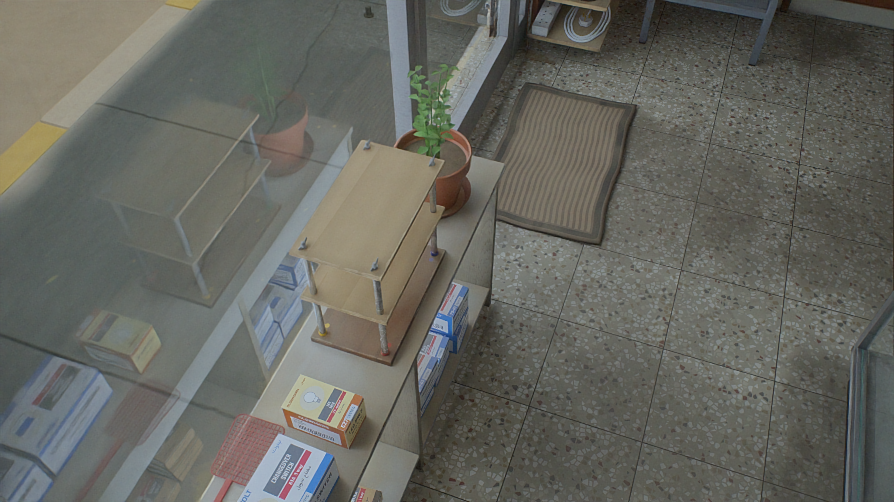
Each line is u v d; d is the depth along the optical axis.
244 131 2.735
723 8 2.840
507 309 2.236
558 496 1.878
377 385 1.449
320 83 2.907
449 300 1.932
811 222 2.449
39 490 1.892
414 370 1.556
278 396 1.434
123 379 2.091
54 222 2.459
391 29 1.829
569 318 2.215
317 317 1.457
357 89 2.884
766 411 2.023
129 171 2.607
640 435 1.981
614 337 2.173
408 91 1.954
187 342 2.167
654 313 2.225
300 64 2.983
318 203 2.509
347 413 1.332
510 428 1.995
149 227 2.444
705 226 2.440
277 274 2.321
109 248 2.389
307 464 1.257
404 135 1.687
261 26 3.146
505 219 2.446
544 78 2.922
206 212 2.485
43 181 2.578
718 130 2.730
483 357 2.132
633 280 2.303
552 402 2.042
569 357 2.131
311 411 1.335
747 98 2.843
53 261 2.357
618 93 2.864
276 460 1.262
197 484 1.901
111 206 2.503
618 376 2.092
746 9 2.813
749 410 2.026
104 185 2.565
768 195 2.526
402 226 1.338
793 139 2.699
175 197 2.528
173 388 2.073
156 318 2.220
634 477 1.909
